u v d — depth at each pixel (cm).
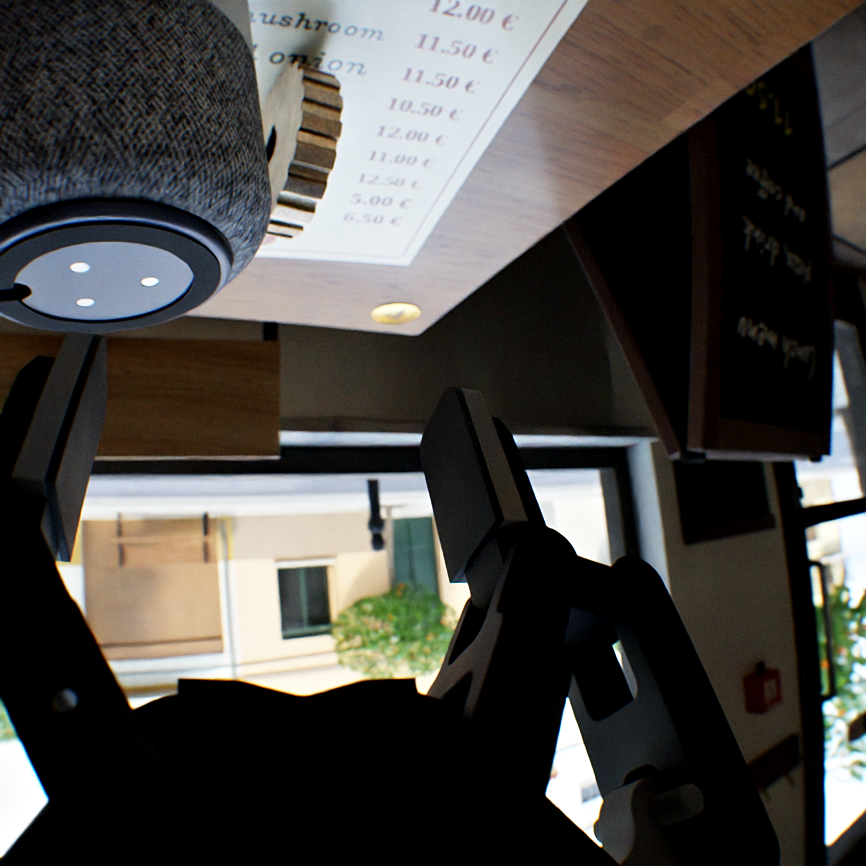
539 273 123.5
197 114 11.7
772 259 72.9
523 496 11.3
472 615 10.7
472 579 10.9
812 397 83.6
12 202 10.3
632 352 68.3
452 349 108.0
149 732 5.7
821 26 19.7
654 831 7.4
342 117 25.2
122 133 10.5
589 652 10.7
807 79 85.9
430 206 33.4
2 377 65.0
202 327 87.0
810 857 126.6
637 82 24.0
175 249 13.2
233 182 12.9
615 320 70.5
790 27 20.0
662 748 8.2
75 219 10.9
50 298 13.8
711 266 60.6
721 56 22.1
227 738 6.0
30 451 7.6
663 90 24.5
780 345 74.7
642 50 22.0
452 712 7.3
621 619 9.5
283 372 91.7
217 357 77.5
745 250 67.6
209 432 76.5
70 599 6.2
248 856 5.2
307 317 47.8
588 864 6.2
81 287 13.8
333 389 95.1
